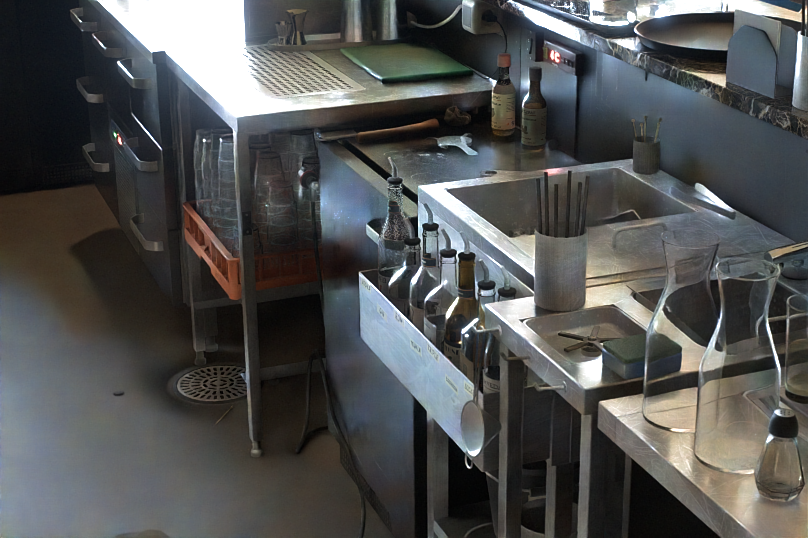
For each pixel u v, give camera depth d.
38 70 5.750
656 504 2.083
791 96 2.524
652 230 2.640
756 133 2.674
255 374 3.740
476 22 3.563
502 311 2.308
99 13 4.811
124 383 4.245
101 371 4.322
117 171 4.908
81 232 5.456
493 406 2.414
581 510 2.155
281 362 4.370
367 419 3.409
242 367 4.334
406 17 4.108
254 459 3.810
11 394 4.185
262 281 3.733
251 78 3.748
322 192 3.497
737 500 1.759
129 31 4.316
